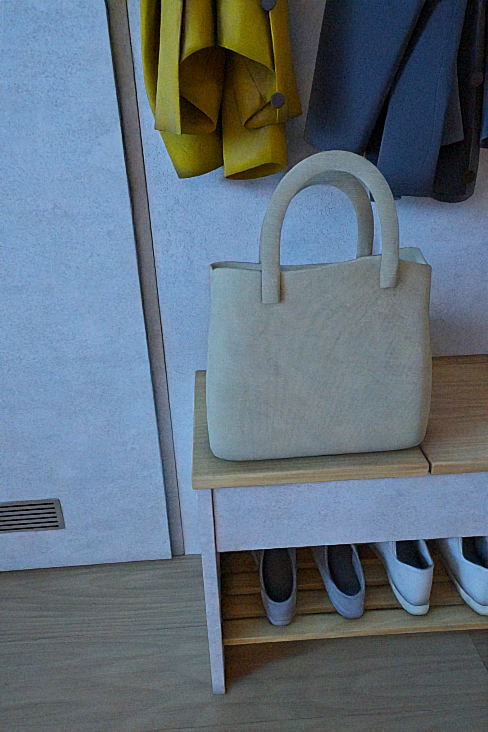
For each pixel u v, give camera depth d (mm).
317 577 1077
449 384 1000
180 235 978
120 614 1157
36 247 952
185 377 1098
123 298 999
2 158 890
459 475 822
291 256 1004
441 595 1032
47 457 1136
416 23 727
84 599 1195
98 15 815
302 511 837
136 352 1046
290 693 997
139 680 1029
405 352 755
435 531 867
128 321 1018
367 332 735
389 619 989
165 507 1207
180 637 1104
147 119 896
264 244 675
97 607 1175
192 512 1244
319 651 1066
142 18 753
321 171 664
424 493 834
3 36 821
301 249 1000
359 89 763
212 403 771
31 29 819
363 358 749
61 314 1006
